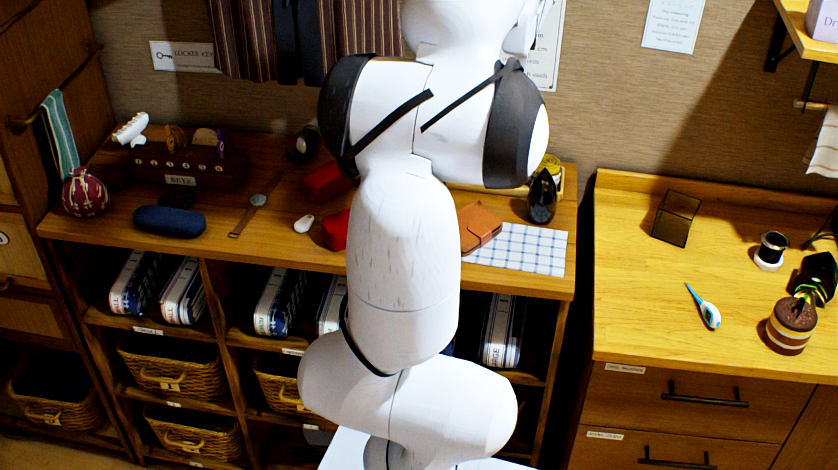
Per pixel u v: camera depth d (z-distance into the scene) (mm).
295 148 1759
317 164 1714
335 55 1558
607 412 1540
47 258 1620
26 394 2163
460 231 1511
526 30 1056
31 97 1484
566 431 1798
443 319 758
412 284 707
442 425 834
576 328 1886
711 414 1499
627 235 1630
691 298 1493
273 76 1609
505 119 679
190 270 1756
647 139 1672
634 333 1424
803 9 1278
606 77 1590
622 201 1715
